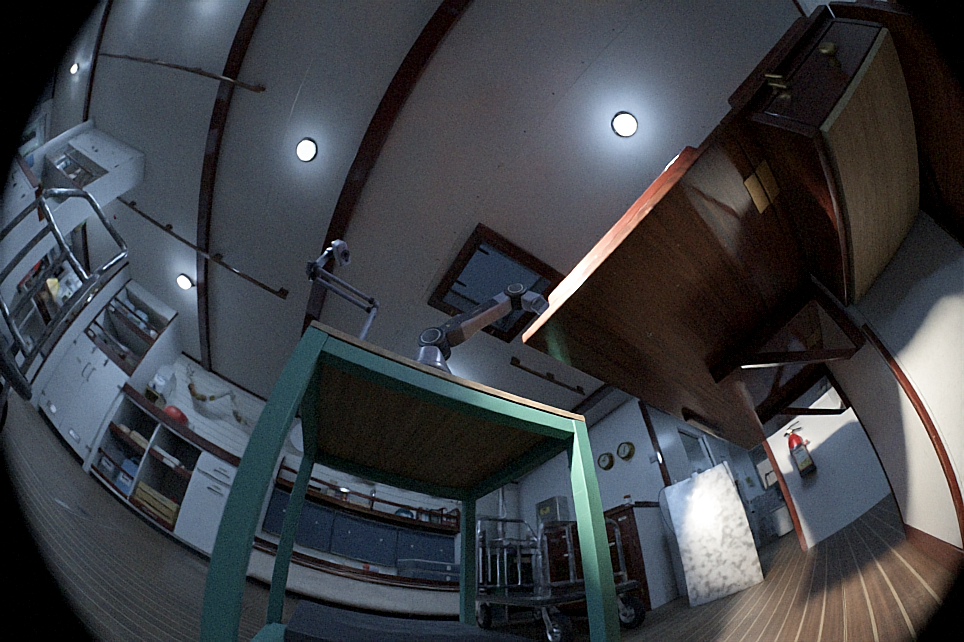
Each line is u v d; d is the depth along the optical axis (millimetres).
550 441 654
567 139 1341
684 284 413
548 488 3258
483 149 1386
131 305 1387
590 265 409
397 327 2147
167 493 1144
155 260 1419
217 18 477
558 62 1051
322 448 734
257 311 1925
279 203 1455
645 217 344
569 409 2926
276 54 834
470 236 1698
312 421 559
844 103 99
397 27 889
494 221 1674
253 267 1699
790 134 177
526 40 976
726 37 745
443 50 1006
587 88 1137
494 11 863
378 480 790
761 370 588
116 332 1274
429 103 1200
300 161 1312
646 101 1143
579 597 980
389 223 1643
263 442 269
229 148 1132
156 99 630
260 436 271
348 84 1069
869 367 281
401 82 1069
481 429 633
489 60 1054
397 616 1452
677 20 766
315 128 1202
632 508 1840
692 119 1162
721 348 518
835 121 117
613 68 1042
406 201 1562
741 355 504
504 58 1047
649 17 795
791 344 529
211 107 902
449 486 899
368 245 1723
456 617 1666
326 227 1611
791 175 237
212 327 1932
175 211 1258
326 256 959
